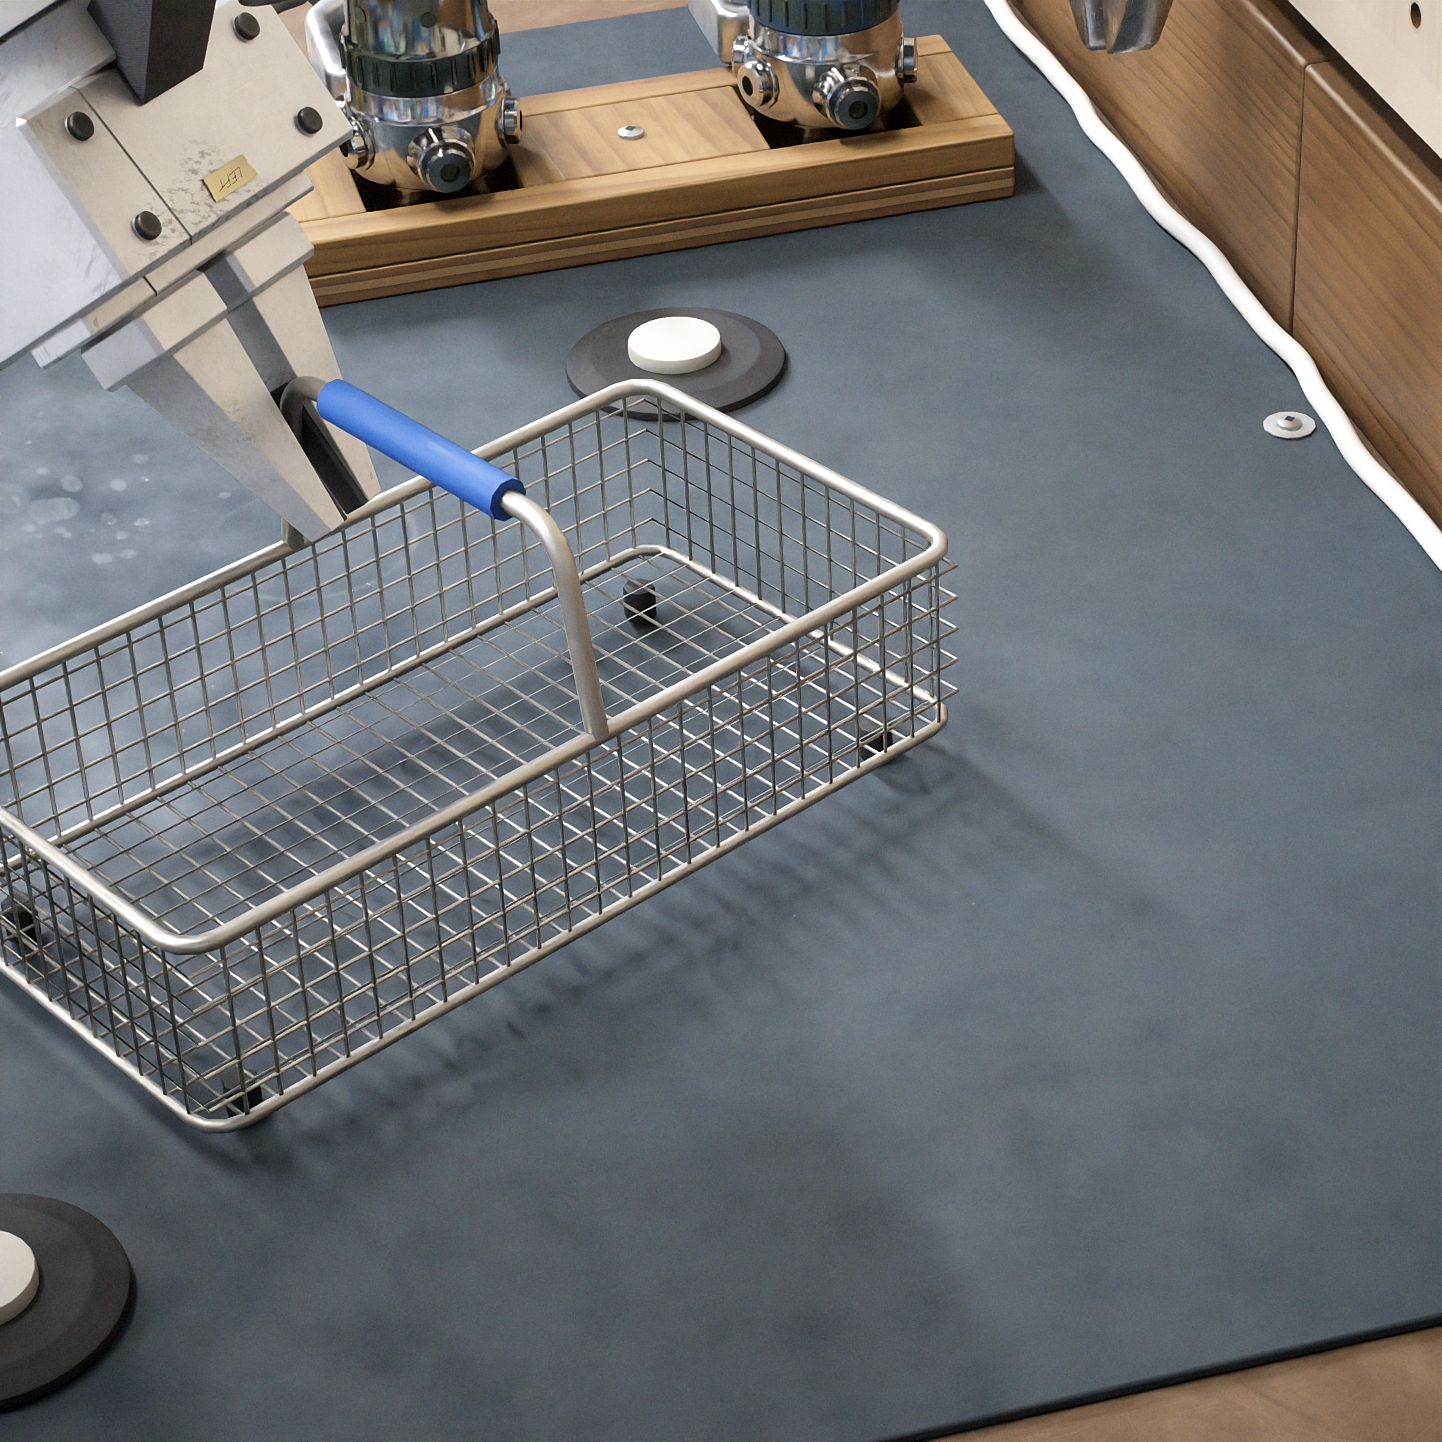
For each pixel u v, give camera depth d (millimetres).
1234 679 883
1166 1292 713
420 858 839
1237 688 880
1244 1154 744
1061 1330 705
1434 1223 725
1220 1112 755
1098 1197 736
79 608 933
